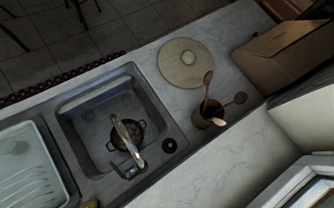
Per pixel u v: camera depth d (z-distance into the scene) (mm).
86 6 2120
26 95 1678
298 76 764
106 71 878
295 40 831
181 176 582
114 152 914
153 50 953
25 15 1979
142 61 922
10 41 1854
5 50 1815
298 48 817
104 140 929
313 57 807
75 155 736
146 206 542
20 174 691
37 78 1755
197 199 564
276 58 784
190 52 920
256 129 669
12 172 691
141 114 999
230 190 585
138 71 895
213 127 843
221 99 899
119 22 2100
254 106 907
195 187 575
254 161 627
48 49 1875
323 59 809
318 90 509
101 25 2055
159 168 753
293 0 2556
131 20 2131
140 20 2147
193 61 915
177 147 789
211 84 923
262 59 826
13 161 703
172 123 823
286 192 519
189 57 910
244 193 587
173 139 794
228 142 639
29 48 1852
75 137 866
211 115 786
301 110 578
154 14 2203
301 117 591
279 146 656
